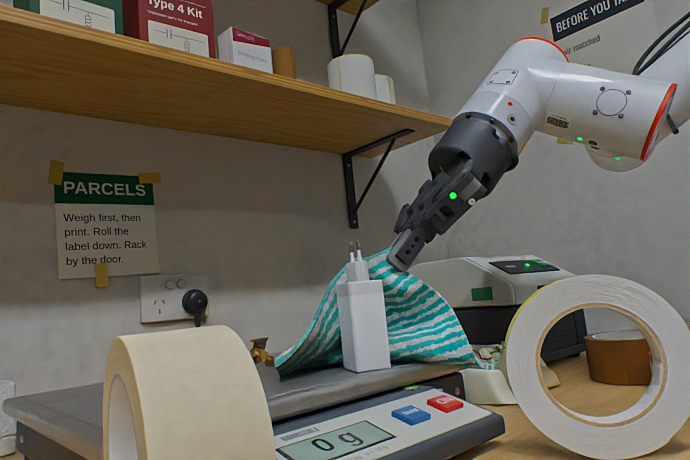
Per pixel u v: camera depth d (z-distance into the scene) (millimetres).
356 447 325
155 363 216
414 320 492
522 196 1209
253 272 967
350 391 399
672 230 980
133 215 833
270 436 214
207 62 695
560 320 761
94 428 318
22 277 722
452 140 521
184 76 708
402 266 482
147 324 823
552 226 1154
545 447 380
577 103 530
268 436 214
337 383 398
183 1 782
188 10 784
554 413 352
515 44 600
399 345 471
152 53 645
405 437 345
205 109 831
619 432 342
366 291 453
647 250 1011
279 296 996
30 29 561
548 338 734
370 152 1174
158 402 202
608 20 1073
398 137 1068
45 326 730
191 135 931
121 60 648
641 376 550
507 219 1237
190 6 788
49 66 645
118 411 266
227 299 923
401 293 476
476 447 396
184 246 887
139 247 831
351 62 948
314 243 1074
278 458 306
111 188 819
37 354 718
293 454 310
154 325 830
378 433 347
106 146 829
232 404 213
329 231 1107
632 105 504
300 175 1081
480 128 522
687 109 583
